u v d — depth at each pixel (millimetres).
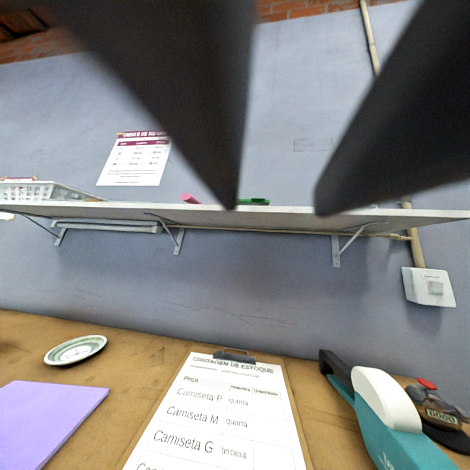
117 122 749
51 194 407
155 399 245
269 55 755
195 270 471
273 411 234
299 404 253
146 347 366
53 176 688
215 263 470
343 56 683
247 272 449
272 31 816
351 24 746
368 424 192
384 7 754
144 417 219
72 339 377
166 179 598
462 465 190
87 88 883
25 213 477
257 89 690
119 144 695
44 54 1104
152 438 192
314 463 183
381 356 352
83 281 509
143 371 297
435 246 407
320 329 383
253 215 304
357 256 424
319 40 740
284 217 303
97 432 198
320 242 448
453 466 140
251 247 471
